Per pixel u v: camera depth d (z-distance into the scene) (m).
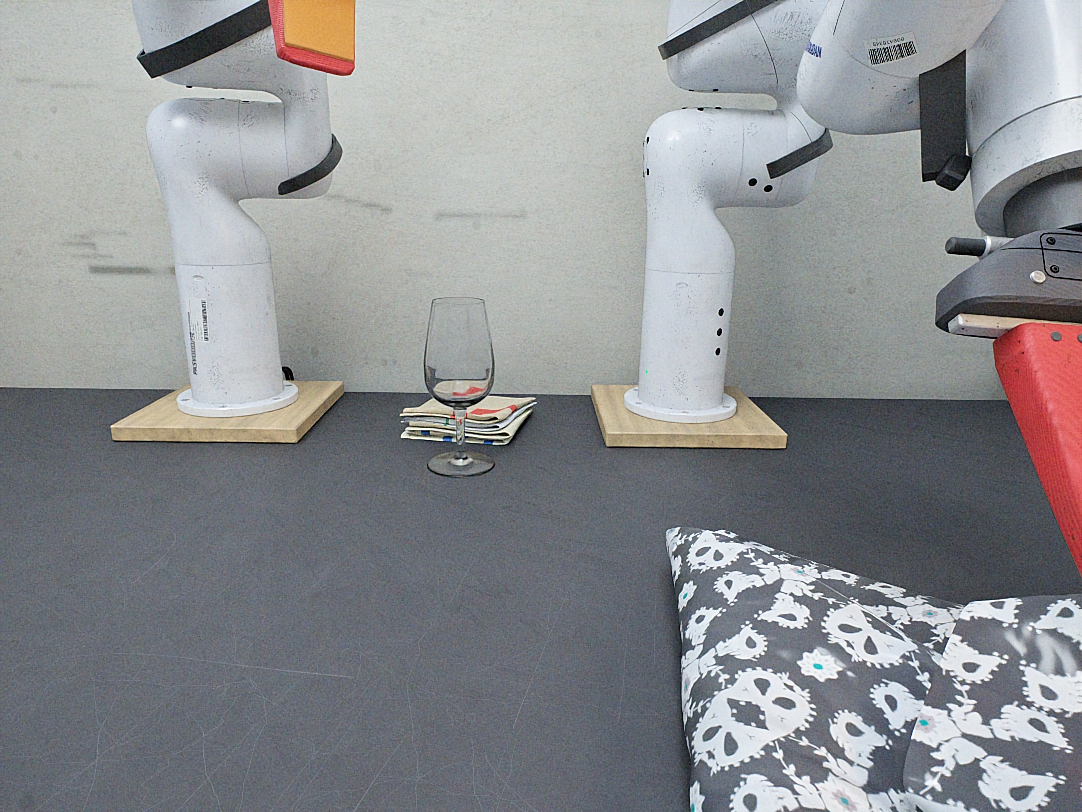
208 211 0.679
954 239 0.320
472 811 0.287
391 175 0.873
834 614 0.328
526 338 0.931
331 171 0.706
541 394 0.891
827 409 0.849
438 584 0.453
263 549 0.494
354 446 0.697
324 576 0.460
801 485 0.621
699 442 0.705
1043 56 0.321
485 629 0.407
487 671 0.371
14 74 0.845
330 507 0.561
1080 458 0.280
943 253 0.892
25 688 0.353
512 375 0.947
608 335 0.929
